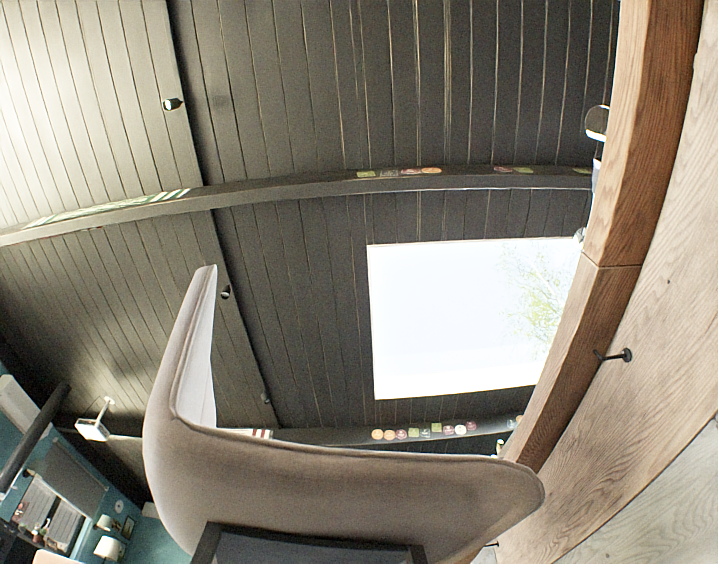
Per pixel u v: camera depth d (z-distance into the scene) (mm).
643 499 344
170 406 306
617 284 427
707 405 264
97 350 2767
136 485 4467
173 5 1366
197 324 417
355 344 2645
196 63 1553
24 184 1869
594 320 464
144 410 3250
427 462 333
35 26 1313
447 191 1967
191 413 392
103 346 2733
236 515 319
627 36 272
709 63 215
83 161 1818
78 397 3217
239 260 2240
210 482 293
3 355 2695
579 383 547
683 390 302
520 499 331
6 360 2726
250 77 1612
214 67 1572
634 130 307
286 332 2585
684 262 301
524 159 1834
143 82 1586
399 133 1786
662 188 343
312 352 2697
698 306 283
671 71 263
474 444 3497
